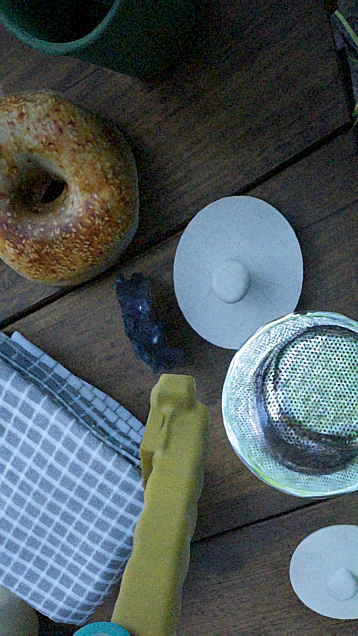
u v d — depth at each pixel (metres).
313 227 0.379
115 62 0.312
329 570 0.472
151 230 0.398
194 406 0.241
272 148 0.366
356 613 0.485
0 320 0.447
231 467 0.460
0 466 0.427
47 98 0.356
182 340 0.425
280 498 0.463
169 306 0.416
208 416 0.245
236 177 0.376
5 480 0.431
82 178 0.365
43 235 0.383
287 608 0.507
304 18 0.341
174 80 0.363
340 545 0.460
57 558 0.452
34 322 0.442
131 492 0.410
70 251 0.387
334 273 0.387
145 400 0.450
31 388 0.399
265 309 0.395
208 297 0.400
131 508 0.417
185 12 0.331
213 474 0.465
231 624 0.527
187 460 0.226
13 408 0.407
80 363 0.448
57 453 0.409
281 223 0.373
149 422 0.236
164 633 0.180
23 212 0.383
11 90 0.383
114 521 0.425
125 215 0.375
